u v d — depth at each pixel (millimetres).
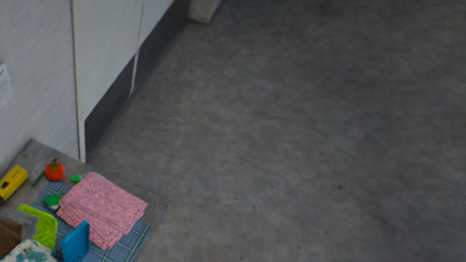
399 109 1958
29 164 1022
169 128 2027
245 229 1740
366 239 1678
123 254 886
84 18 1274
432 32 2152
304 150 1900
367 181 1799
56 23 907
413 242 1658
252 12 2353
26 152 1040
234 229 1745
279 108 2025
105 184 937
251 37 2265
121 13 1511
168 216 1799
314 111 1998
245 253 1690
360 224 1710
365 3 2295
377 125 1928
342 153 1875
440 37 2132
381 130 1914
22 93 919
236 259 1681
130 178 1909
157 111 2084
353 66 2104
